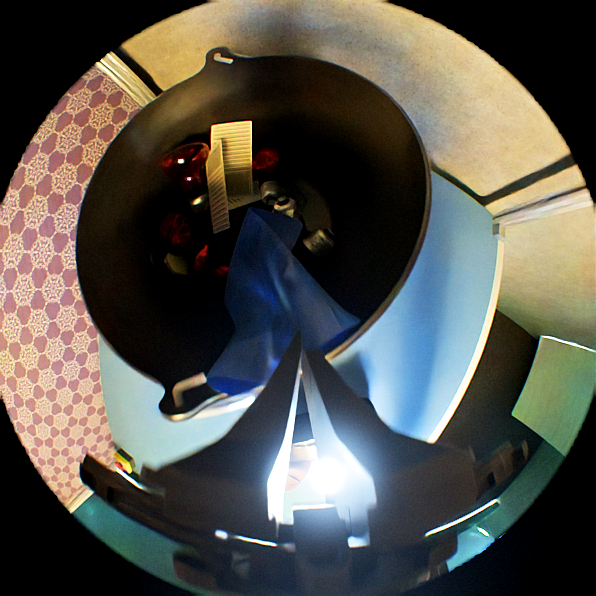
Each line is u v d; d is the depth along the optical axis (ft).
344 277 0.637
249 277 0.645
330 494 0.166
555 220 0.469
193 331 0.673
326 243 0.701
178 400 0.322
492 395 3.909
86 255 0.431
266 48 0.456
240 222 0.860
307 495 1.186
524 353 3.736
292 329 0.379
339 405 0.184
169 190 0.800
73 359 0.892
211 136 0.671
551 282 1.077
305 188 1.044
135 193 0.619
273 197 0.820
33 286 0.419
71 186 0.524
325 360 0.252
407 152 0.364
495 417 3.923
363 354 1.092
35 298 0.451
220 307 0.963
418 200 0.350
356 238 0.695
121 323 0.489
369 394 1.103
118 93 0.352
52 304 0.641
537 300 1.751
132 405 1.236
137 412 1.237
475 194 1.113
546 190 0.379
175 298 0.794
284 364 0.244
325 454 0.187
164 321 0.638
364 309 0.399
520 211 0.638
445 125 0.673
